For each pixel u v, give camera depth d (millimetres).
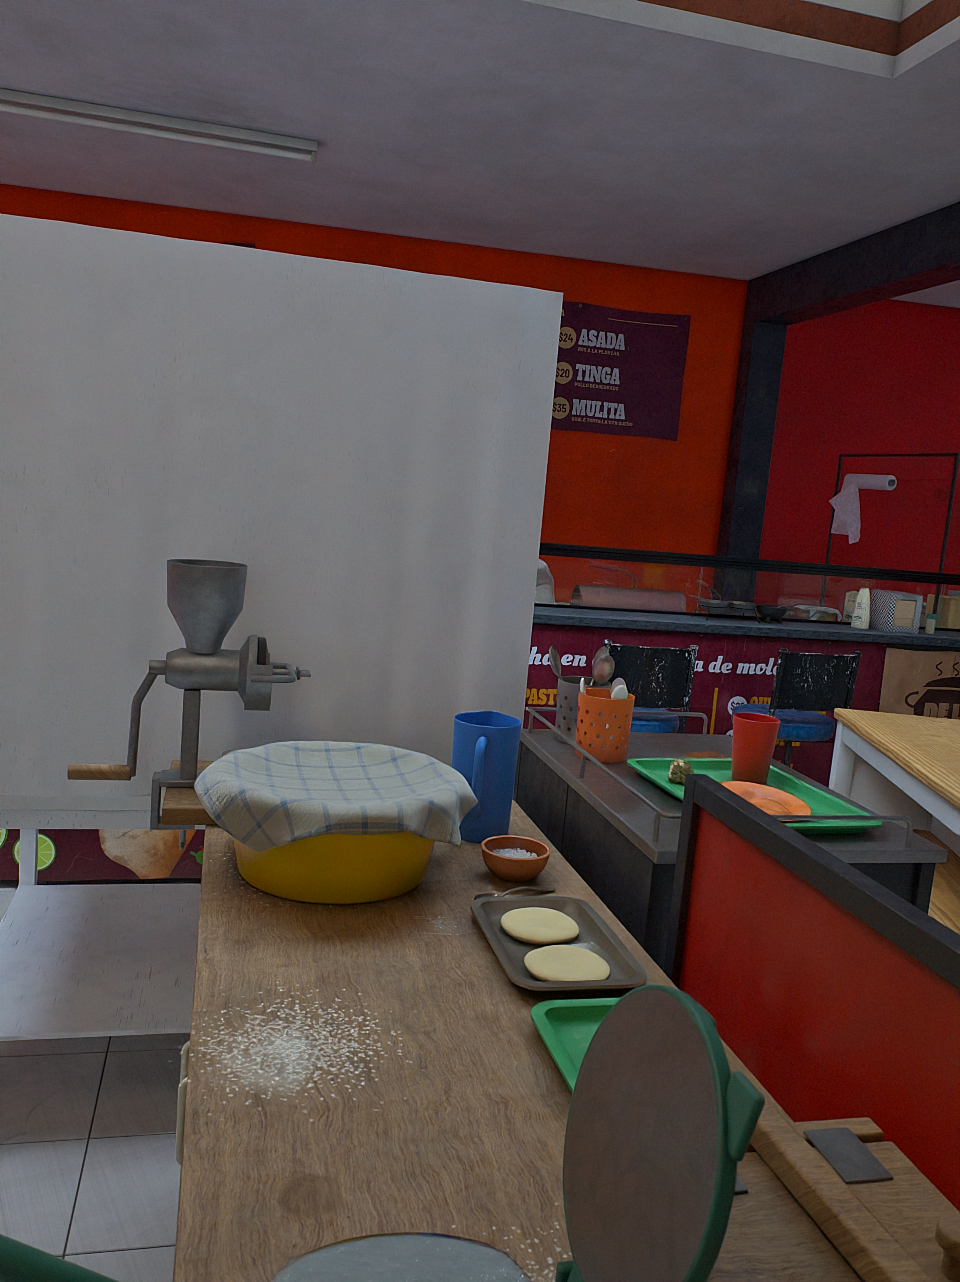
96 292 1905
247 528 2033
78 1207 1992
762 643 3952
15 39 3227
